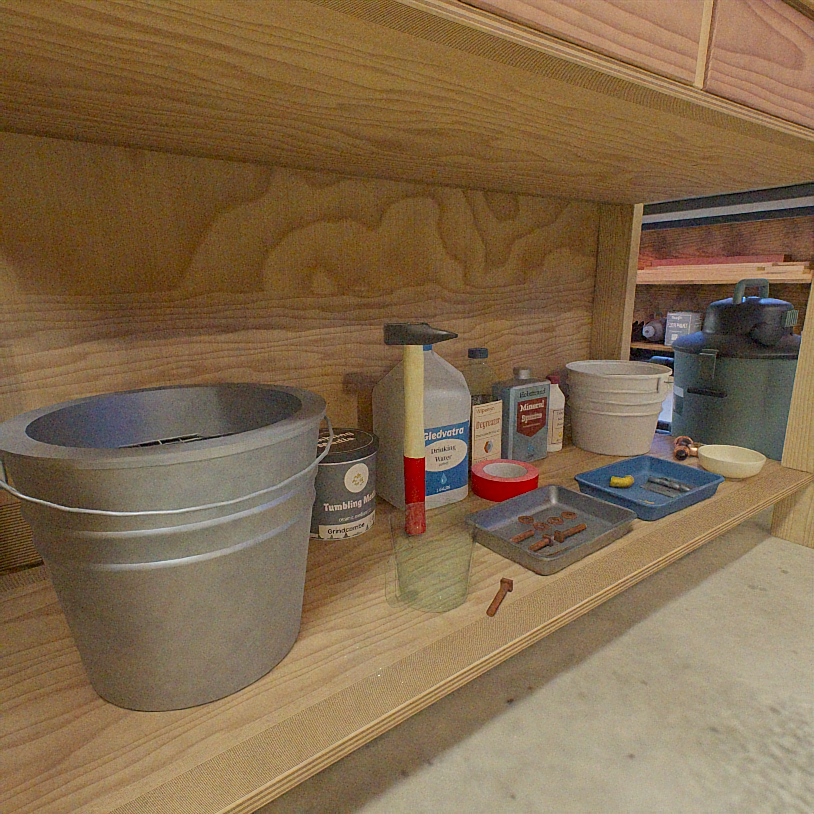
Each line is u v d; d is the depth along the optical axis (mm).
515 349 1231
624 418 1117
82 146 689
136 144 652
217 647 475
